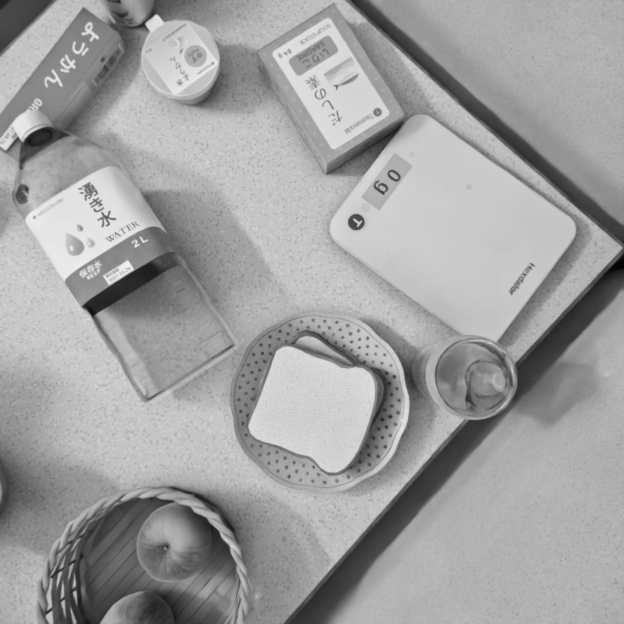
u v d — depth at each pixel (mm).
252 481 680
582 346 699
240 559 601
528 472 566
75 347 691
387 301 696
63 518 676
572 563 414
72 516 676
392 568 657
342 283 697
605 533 410
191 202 704
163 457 681
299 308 695
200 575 667
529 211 684
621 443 477
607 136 641
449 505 659
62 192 602
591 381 607
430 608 524
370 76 670
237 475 680
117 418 685
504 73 684
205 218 702
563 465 523
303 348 660
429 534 644
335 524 676
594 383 598
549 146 731
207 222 702
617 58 551
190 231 701
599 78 585
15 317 693
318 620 725
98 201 602
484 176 687
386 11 763
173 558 600
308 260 699
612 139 639
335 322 672
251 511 677
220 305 695
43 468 680
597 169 698
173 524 607
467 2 637
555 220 683
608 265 701
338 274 698
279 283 697
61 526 676
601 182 712
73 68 681
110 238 599
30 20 1303
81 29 684
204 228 702
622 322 660
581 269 699
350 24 721
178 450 682
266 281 697
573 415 581
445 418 686
